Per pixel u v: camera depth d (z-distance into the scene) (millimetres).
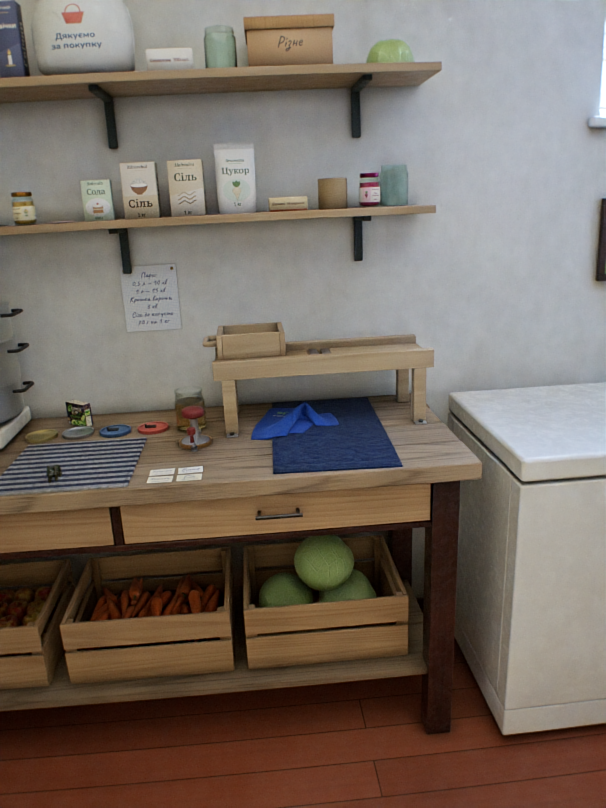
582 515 1613
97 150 1877
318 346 1995
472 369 2168
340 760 1790
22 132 1845
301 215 1785
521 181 2000
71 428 1936
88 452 1752
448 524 1663
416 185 1978
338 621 1814
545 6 1857
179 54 1657
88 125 1855
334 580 1889
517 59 1894
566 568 1655
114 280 1989
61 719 1979
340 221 1992
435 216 2010
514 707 1777
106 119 1836
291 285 2038
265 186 1944
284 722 1935
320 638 1826
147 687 1788
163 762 1808
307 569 1889
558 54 1899
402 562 2226
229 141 1899
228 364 1784
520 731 1804
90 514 1586
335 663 1851
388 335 2110
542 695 1772
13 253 1941
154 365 2077
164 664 1810
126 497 1527
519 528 1610
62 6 1574
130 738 1897
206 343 1828
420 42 1860
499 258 2065
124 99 1842
